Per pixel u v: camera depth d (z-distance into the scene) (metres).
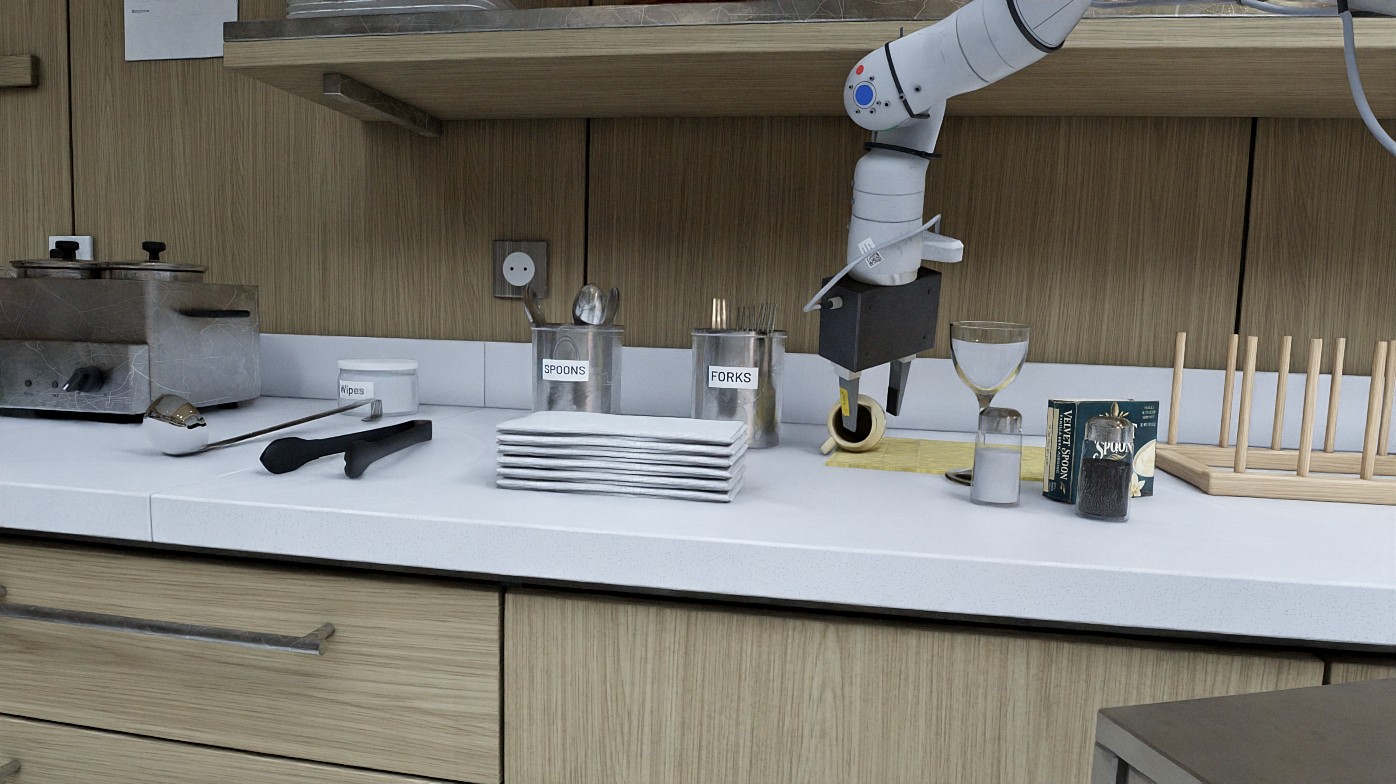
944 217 1.197
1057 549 0.603
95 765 0.746
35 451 0.849
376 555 0.654
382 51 0.989
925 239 0.902
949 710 0.611
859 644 0.617
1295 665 0.567
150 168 1.402
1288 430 1.131
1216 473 0.806
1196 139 1.131
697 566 0.611
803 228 1.231
